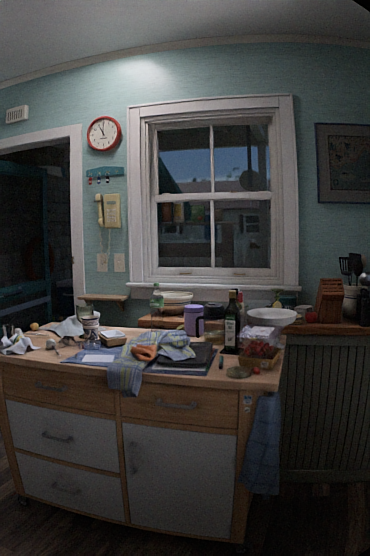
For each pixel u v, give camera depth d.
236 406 1.417
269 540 1.601
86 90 2.531
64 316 4.668
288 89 2.162
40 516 1.789
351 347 1.937
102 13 1.834
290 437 2.095
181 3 1.762
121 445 1.578
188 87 2.334
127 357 1.568
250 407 1.398
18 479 1.797
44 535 1.624
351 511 1.702
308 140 2.173
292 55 2.119
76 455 1.658
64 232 4.941
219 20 1.971
